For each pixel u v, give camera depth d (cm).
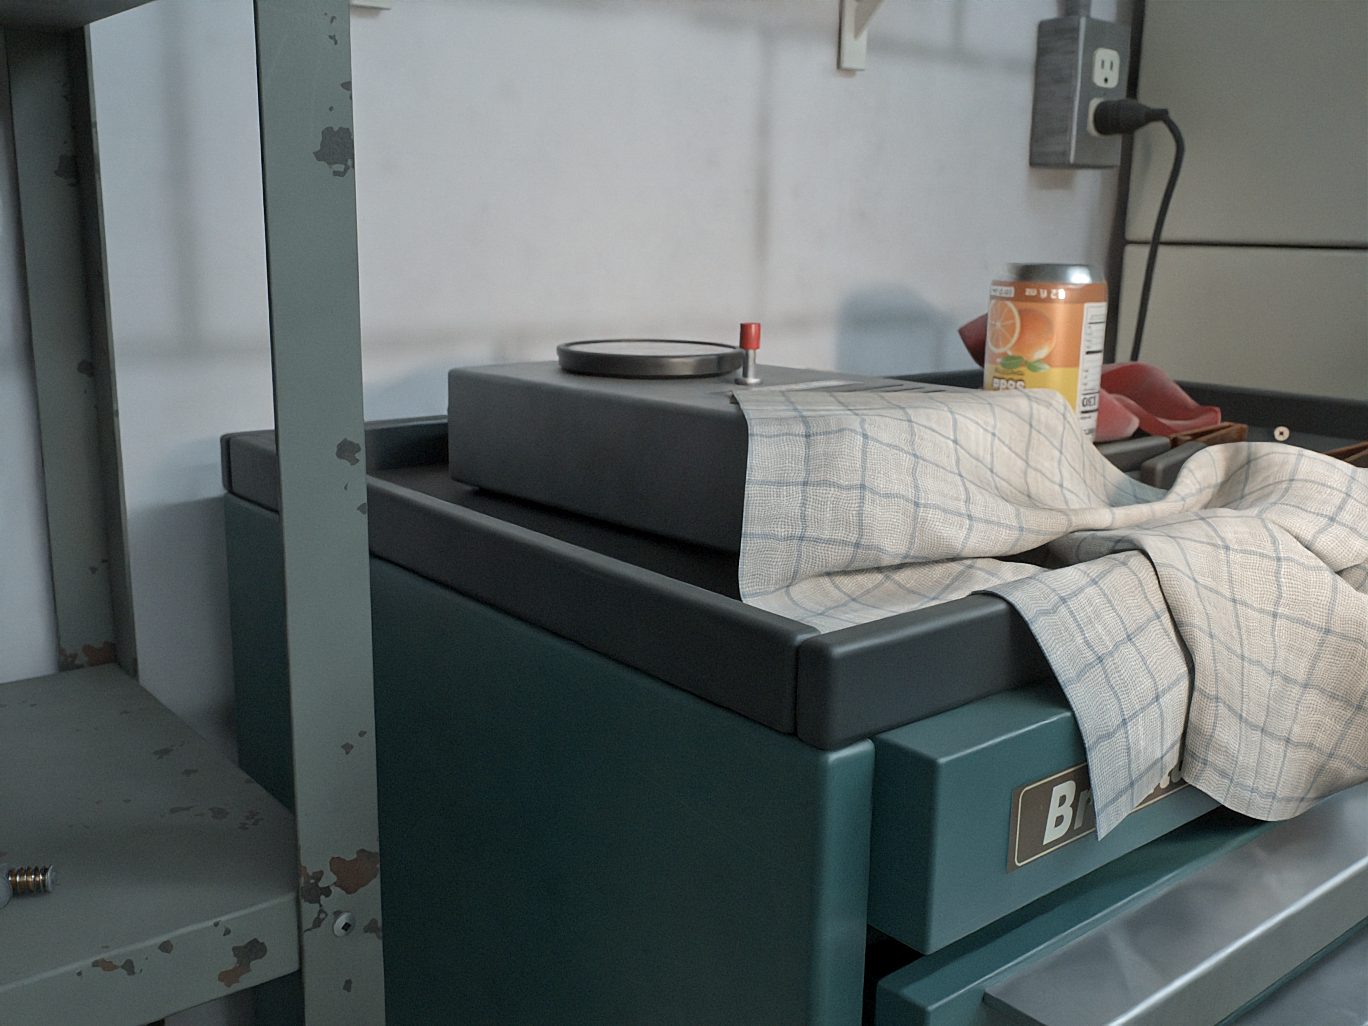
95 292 63.4
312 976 45.6
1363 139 100.0
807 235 96.1
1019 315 73.3
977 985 37.7
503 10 77.2
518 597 45.8
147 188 66.2
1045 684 40.6
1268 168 105.9
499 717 47.9
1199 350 112.4
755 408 51.4
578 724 43.8
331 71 40.5
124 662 67.3
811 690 34.8
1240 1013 49.7
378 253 74.8
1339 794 51.7
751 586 45.3
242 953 44.2
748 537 45.4
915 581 48.3
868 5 93.1
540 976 47.9
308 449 42.1
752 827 37.4
